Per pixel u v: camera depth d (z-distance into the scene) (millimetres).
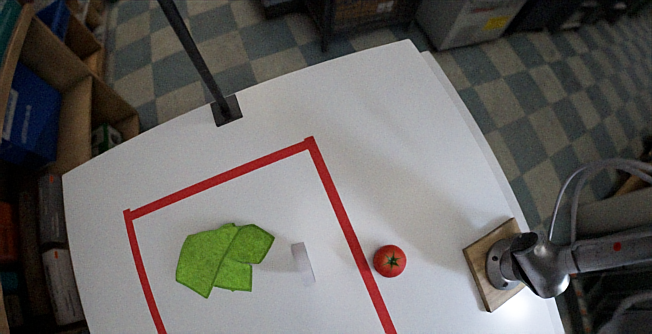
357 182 515
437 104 570
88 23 1486
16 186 723
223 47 1486
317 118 554
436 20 1356
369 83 582
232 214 495
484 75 1459
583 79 1516
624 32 1836
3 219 595
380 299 451
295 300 450
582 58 1591
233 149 533
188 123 550
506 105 1399
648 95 1548
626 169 202
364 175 520
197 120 552
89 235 472
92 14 1443
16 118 579
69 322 537
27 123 630
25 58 619
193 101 1374
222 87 1399
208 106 562
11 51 425
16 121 578
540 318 425
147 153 529
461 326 431
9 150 570
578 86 1488
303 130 546
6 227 600
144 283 449
